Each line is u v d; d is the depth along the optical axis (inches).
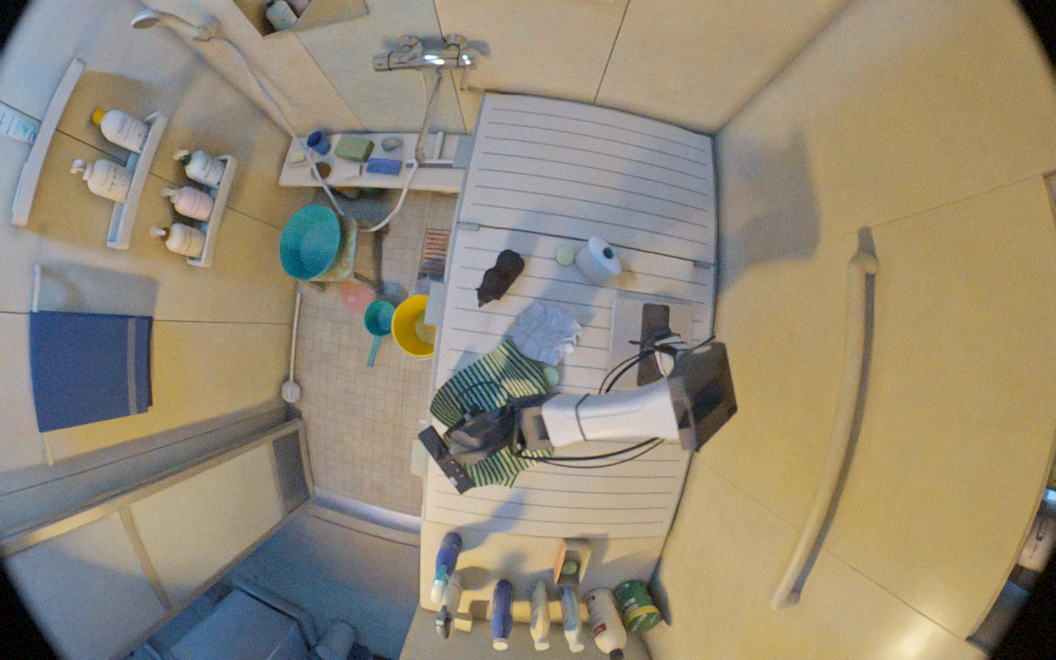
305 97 31.13
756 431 21.06
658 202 30.68
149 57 10.96
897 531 6.22
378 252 52.06
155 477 17.14
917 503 5.75
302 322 51.10
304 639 45.27
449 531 28.98
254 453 35.32
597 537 28.73
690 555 24.19
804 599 9.90
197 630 22.41
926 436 6.60
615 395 15.75
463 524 28.54
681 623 20.38
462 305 29.73
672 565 26.44
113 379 13.85
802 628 8.60
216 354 32.34
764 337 22.33
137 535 11.20
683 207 30.72
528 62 26.41
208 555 20.27
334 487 49.54
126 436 15.59
